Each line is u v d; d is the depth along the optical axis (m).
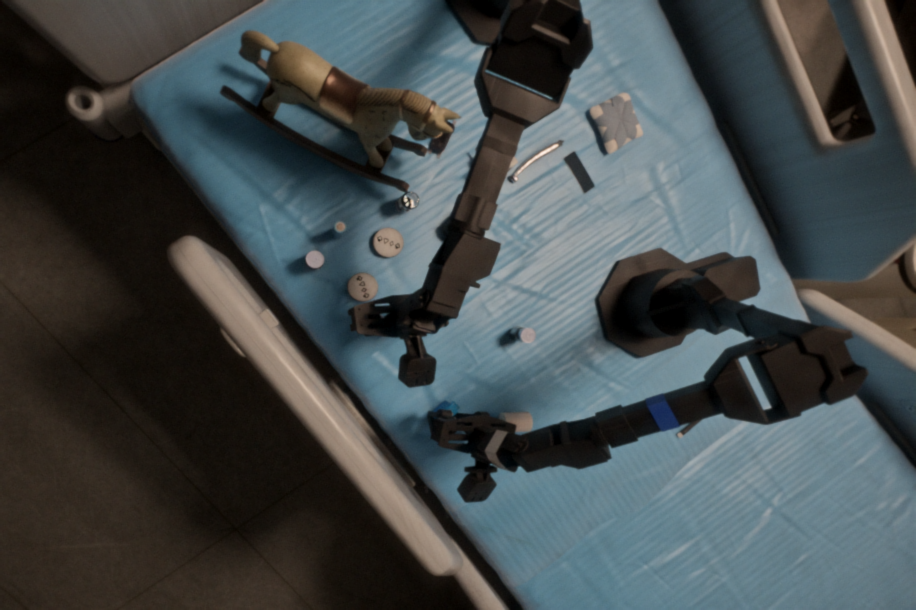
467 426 0.752
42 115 1.224
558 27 0.516
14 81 1.202
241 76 0.736
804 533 1.007
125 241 1.304
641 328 0.883
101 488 1.395
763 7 0.772
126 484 1.406
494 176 0.574
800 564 1.003
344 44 0.757
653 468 0.990
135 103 0.729
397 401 0.868
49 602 1.419
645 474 0.989
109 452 1.383
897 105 0.708
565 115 0.840
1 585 1.386
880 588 1.007
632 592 0.986
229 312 0.576
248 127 0.751
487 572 1.678
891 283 1.353
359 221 0.804
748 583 0.996
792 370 0.518
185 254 0.565
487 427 0.772
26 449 1.341
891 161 0.755
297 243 0.793
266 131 0.756
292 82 0.588
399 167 0.802
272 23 0.733
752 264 0.893
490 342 0.881
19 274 1.270
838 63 1.617
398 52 0.773
